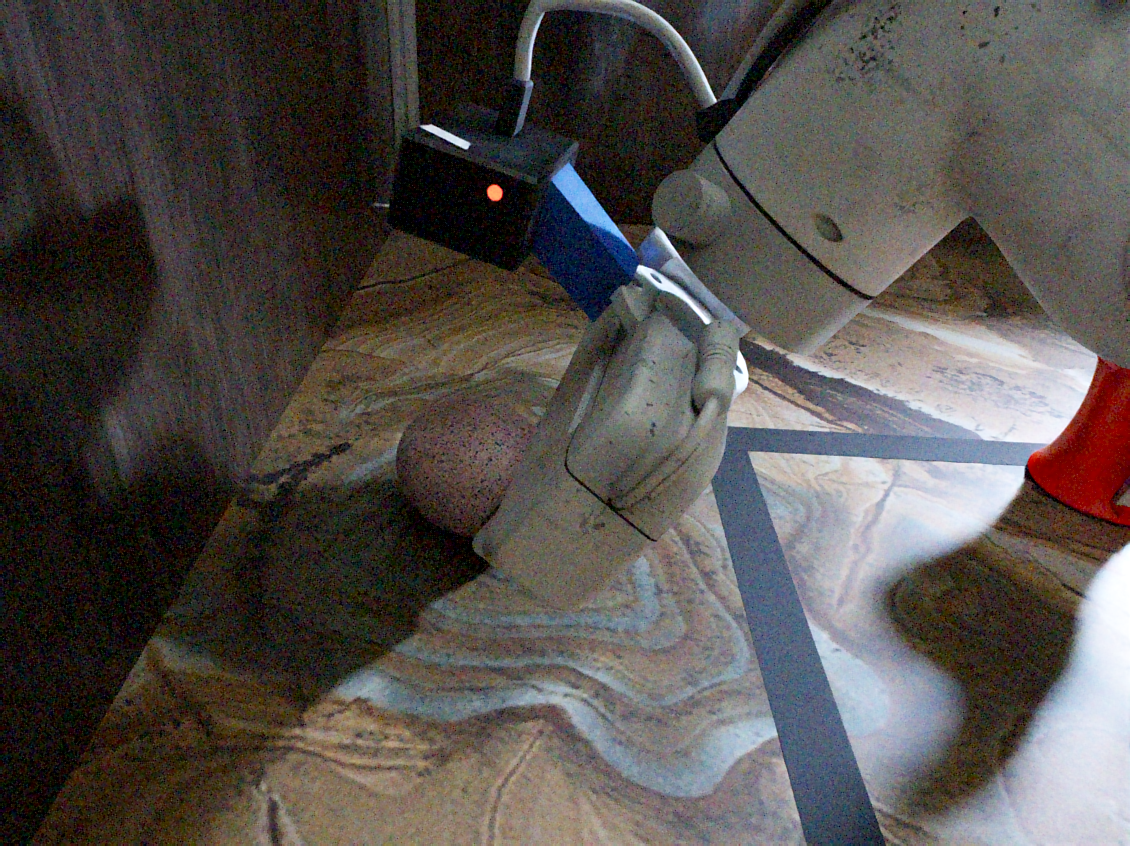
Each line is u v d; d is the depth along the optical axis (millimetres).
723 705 281
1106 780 264
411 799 244
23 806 222
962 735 276
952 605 332
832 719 279
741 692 287
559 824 240
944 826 247
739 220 236
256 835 232
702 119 270
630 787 252
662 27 266
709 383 204
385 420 429
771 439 435
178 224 298
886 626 319
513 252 256
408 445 328
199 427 325
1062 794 259
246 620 302
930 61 204
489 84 684
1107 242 197
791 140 226
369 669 286
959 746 272
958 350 550
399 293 577
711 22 660
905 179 218
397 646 295
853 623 319
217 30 324
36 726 227
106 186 249
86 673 251
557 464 222
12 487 211
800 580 339
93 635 254
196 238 314
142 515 282
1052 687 297
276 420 418
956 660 306
